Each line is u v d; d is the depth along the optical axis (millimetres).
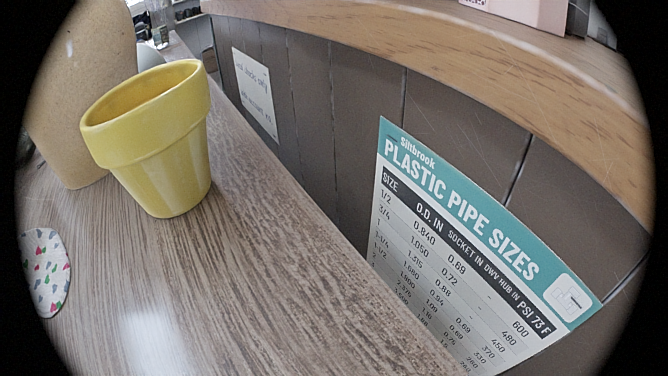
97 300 142
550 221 128
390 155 239
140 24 2036
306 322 144
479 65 109
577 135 80
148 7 2204
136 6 2127
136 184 164
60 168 203
